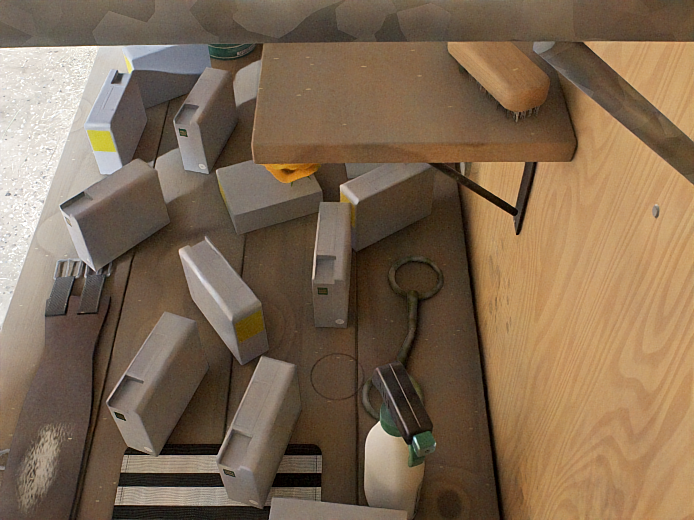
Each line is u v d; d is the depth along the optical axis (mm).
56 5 183
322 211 965
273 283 1020
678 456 376
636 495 432
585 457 529
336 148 546
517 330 750
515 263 758
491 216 887
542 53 194
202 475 845
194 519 813
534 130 550
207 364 929
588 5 181
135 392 808
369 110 566
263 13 182
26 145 2488
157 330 852
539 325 661
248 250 1057
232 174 1095
